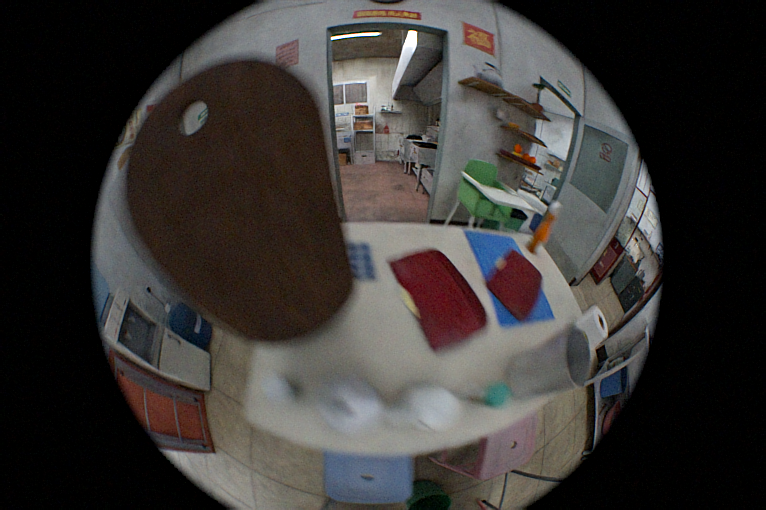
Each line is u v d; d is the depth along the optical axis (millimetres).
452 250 453
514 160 822
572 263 986
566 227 1065
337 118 3304
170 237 60
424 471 344
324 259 194
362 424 137
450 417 115
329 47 447
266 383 154
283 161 101
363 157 3837
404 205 2151
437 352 256
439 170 1245
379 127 3538
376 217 1923
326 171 130
